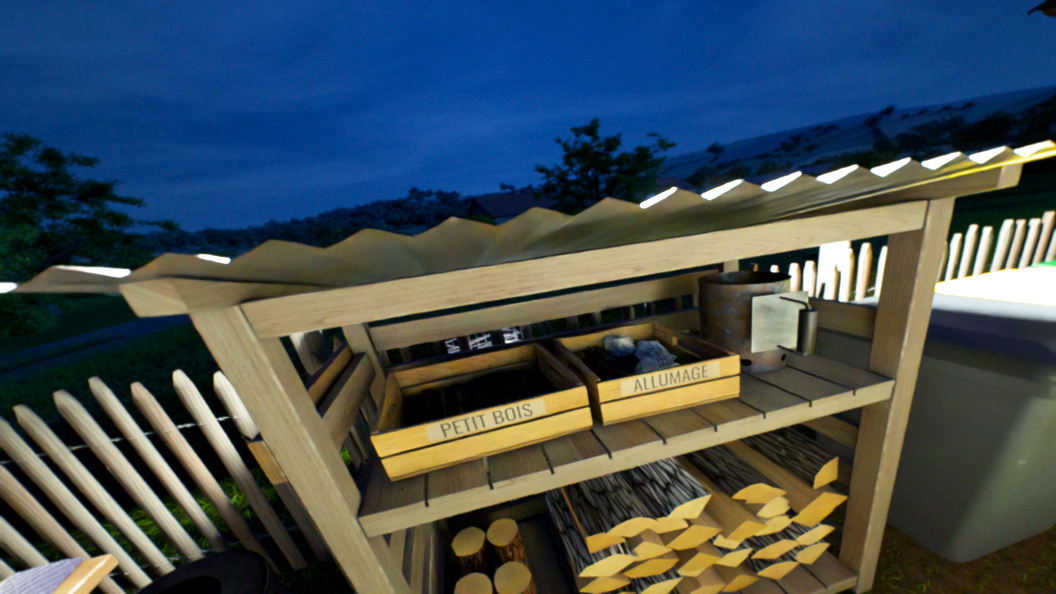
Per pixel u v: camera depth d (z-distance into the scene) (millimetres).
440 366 786
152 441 2203
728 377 635
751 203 465
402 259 528
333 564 1141
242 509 1473
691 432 574
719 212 518
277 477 438
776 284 671
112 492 1719
